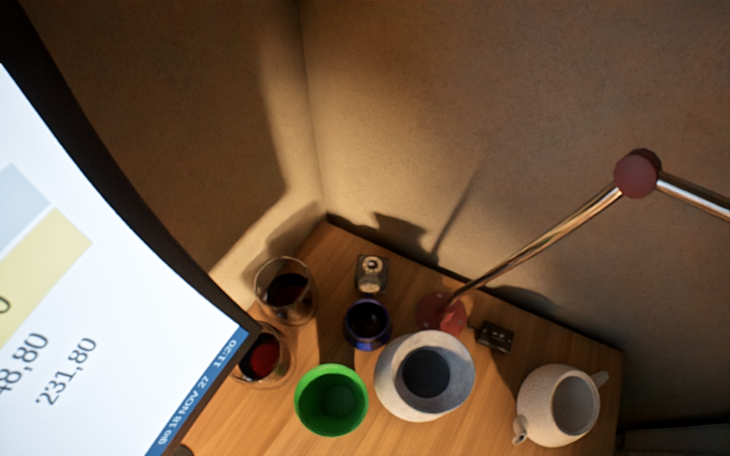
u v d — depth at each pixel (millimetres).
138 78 141
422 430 305
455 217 382
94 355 72
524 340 385
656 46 112
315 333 396
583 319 382
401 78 266
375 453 285
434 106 273
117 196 71
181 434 141
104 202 67
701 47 89
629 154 97
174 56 159
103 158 62
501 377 349
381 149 359
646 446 460
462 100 251
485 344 373
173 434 131
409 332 400
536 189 278
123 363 88
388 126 325
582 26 139
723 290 179
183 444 263
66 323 59
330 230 527
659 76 125
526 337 388
